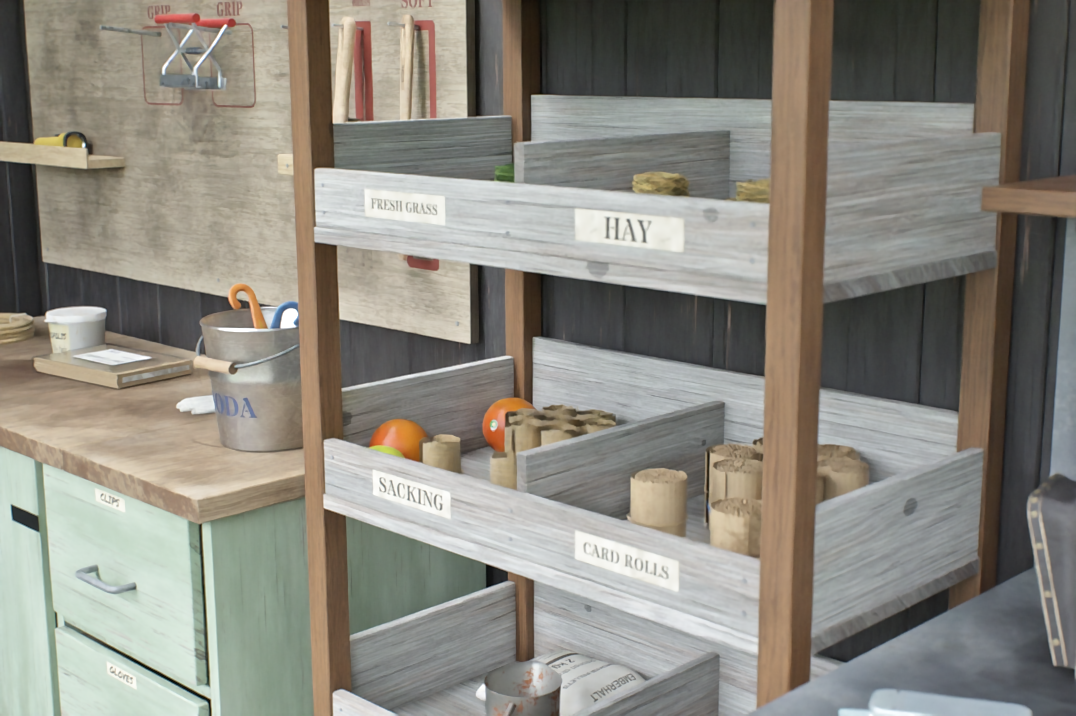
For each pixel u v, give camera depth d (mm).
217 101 2730
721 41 1934
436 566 2317
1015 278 1690
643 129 2012
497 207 1666
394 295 2447
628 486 1860
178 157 2852
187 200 2852
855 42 1792
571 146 1702
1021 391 1705
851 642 1926
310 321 1944
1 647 2507
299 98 1890
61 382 2677
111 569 2185
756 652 1489
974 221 1609
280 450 2197
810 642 1482
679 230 1483
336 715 2041
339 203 1870
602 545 1625
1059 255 1649
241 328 2307
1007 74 1611
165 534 2057
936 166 1536
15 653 2470
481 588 2395
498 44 2227
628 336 2125
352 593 2202
